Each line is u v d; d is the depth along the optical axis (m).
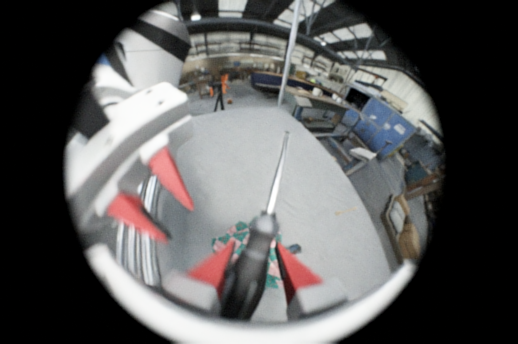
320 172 0.438
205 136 0.551
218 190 0.362
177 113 0.057
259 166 0.438
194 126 0.624
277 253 0.056
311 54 5.745
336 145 1.337
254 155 0.474
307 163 0.466
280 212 0.326
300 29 2.758
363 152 0.412
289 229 0.291
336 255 0.217
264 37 4.312
